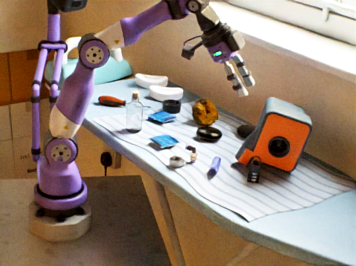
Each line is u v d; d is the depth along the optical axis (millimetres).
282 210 1232
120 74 1891
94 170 2522
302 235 1158
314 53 1499
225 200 1249
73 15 2420
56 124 1328
